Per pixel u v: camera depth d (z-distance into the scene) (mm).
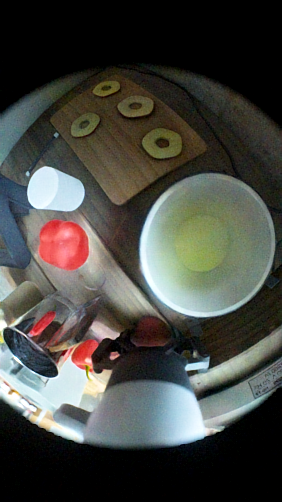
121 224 228
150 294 250
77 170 215
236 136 158
